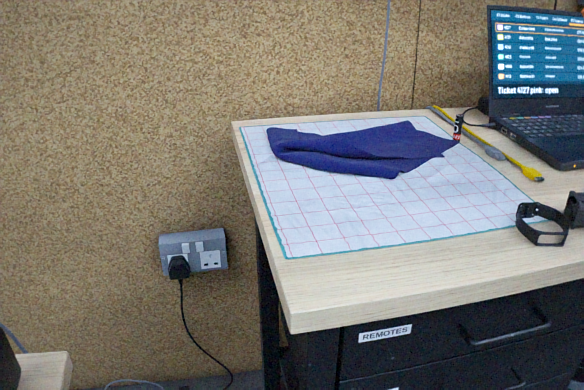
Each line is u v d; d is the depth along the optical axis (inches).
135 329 46.74
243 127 35.51
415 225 23.30
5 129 35.09
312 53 37.40
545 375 28.98
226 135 39.22
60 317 44.36
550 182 27.46
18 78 33.55
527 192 26.33
